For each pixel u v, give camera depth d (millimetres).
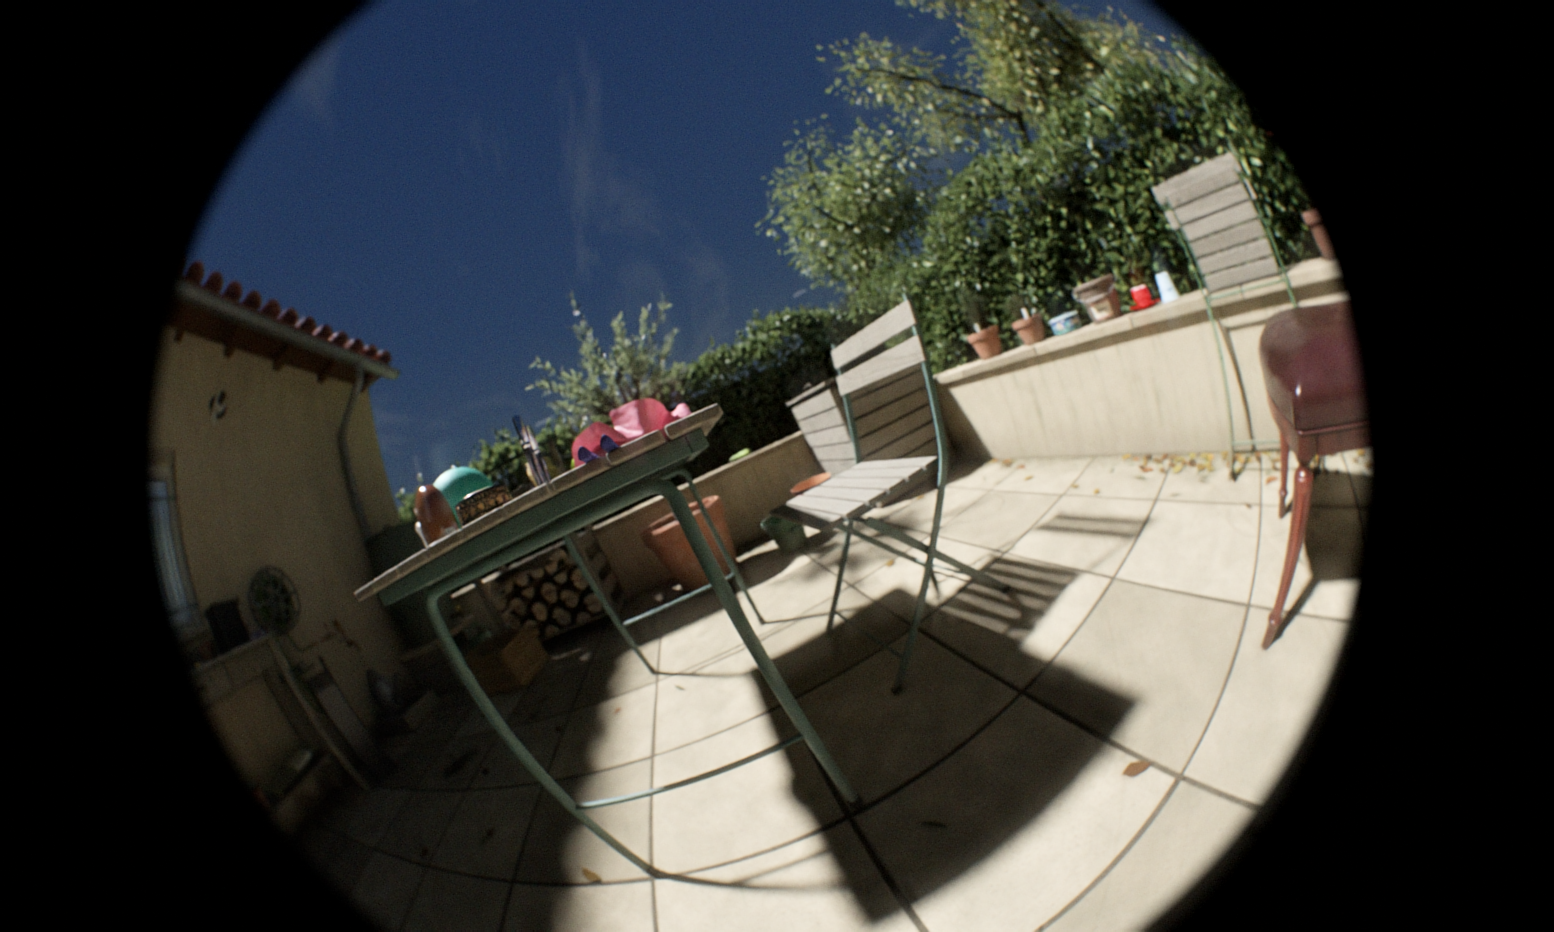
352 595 1223
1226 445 464
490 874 237
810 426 2327
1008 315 1670
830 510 734
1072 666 447
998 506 1259
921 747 489
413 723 959
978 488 1526
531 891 226
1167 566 439
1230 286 277
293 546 806
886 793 420
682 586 1871
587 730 894
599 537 2237
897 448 1938
